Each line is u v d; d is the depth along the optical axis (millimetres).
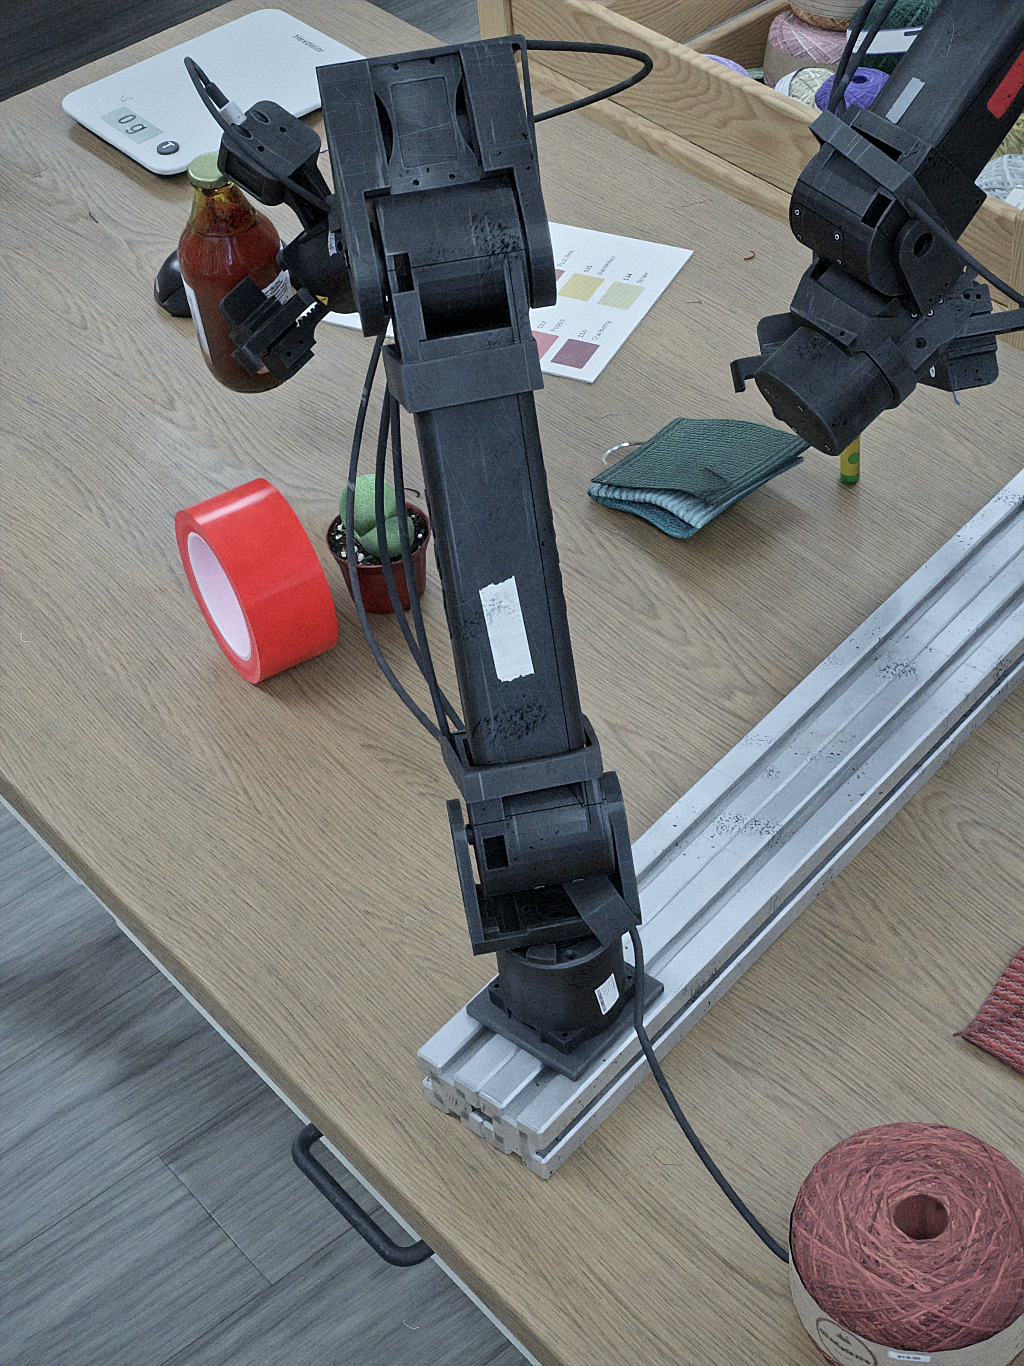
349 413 1581
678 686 1357
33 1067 2159
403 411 1577
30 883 2331
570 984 1086
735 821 1220
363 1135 1144
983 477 1472
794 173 1916
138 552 1491
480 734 1042
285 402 1596
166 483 1542
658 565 1437
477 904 1069
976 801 1270
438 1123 1145
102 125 1863
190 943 1245
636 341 1613
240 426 1581
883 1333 980
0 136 1900
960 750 1300
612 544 1456
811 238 1167
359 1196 2024
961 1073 1140
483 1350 1904
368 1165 1139
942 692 1277
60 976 2238
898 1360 987
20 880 2335
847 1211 1012
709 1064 1157
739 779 1247
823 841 1206
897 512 1455
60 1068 2156
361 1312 1940
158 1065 2148
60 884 2326
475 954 1078
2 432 1600
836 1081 1143
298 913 1254
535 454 1010
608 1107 1134
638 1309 1060
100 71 1967
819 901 1228
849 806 1221
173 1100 2117
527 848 1053
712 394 1561
